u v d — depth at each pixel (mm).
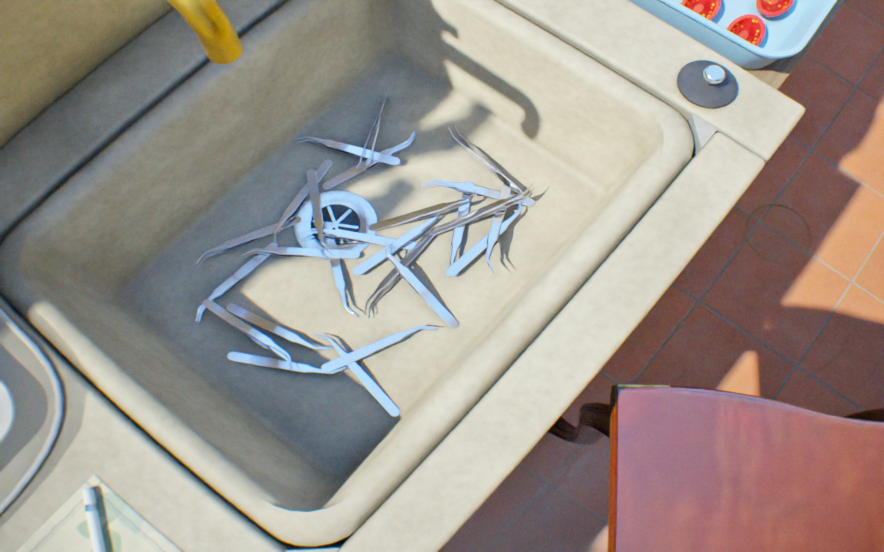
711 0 826
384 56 839
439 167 790
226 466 498
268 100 715
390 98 822
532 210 775
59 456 487
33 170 582
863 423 652
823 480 625
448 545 1224
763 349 1410
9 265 547
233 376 683
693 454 632
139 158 610
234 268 729
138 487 483
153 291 712
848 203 1558
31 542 456
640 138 674
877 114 1663
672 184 615
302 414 672
